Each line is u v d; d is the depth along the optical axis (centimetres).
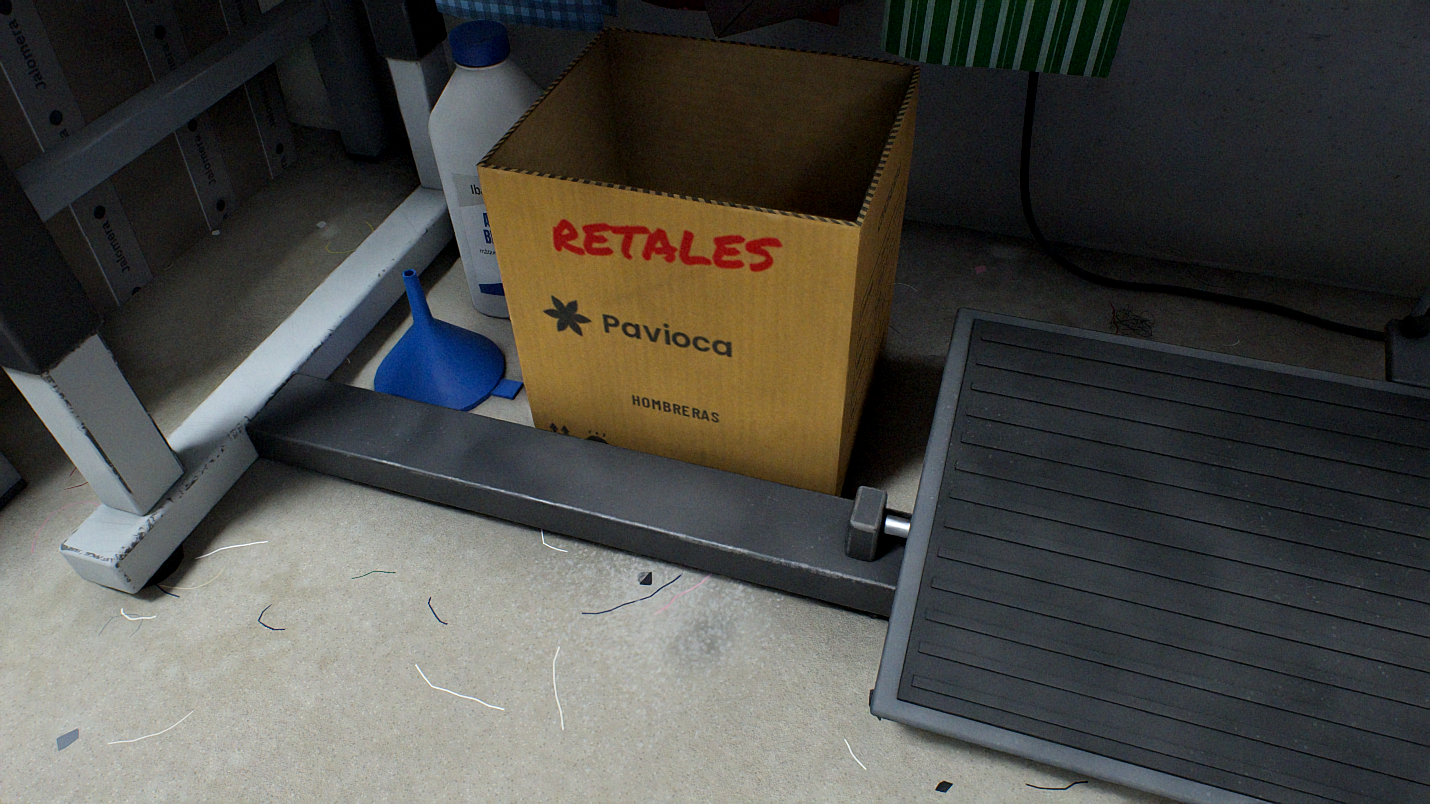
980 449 55.3
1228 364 56.1
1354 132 72.1
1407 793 44.4
